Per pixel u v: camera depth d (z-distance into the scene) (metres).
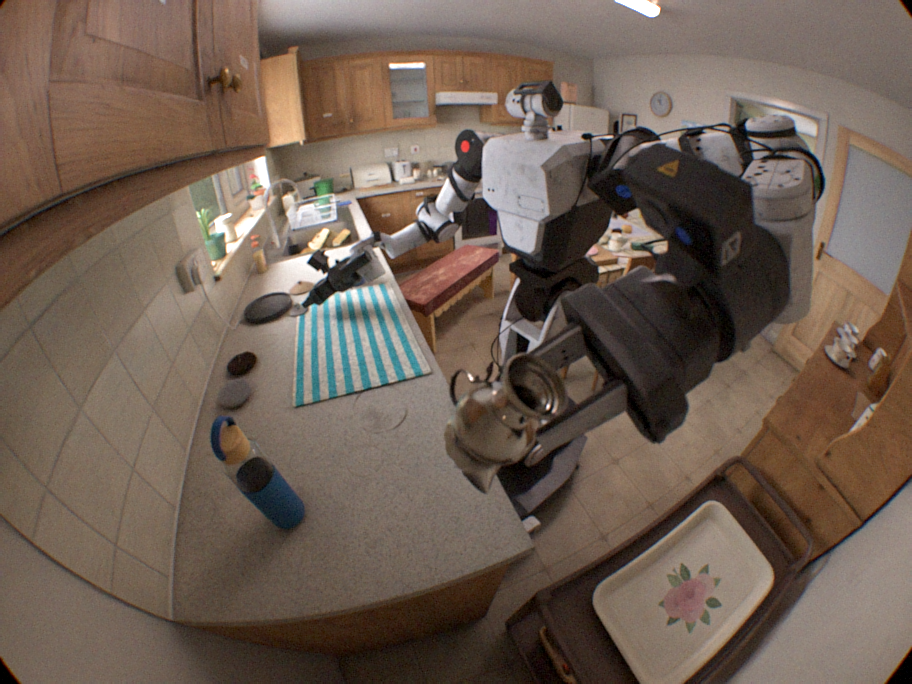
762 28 0.789
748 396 1.678
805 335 1.678
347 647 0.649
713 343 0.150
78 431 0.251
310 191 2.679
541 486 1.242
